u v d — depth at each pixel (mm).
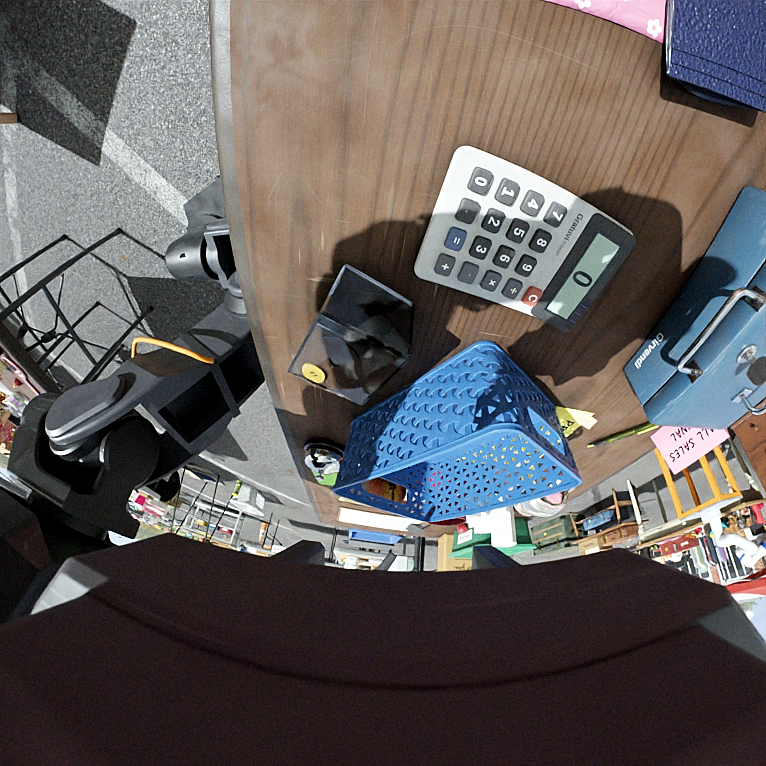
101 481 229
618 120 118
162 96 520
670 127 107
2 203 655
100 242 798
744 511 1040
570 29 83
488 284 220
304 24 98
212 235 608
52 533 153
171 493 3110
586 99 114
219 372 349
